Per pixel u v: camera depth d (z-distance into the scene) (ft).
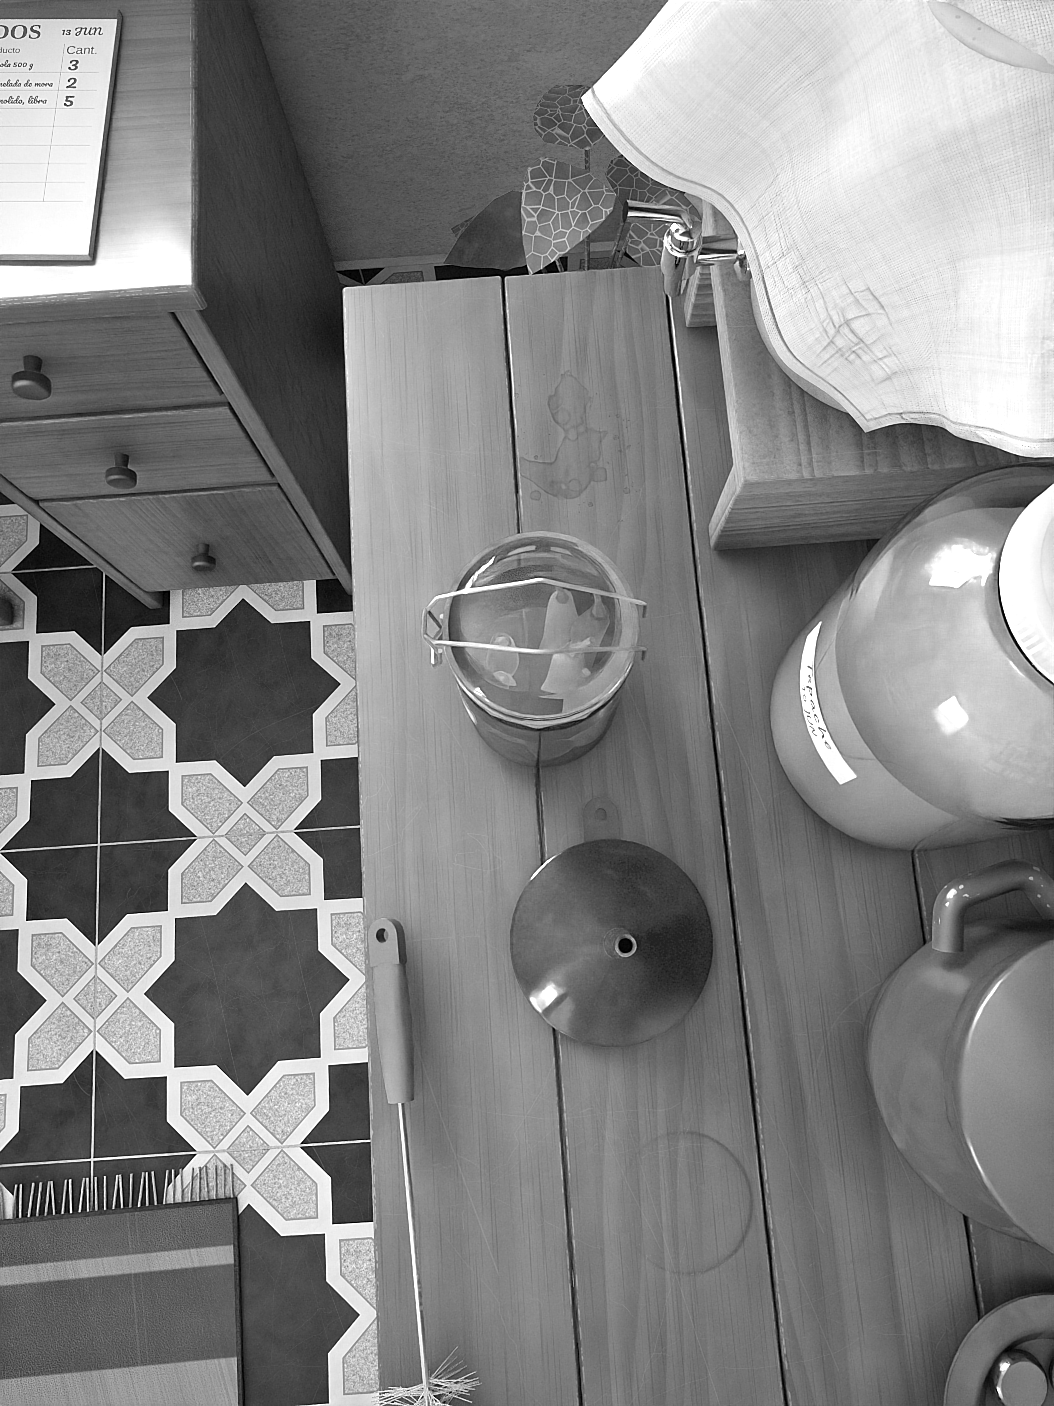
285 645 4.774
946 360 1.301
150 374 2.848
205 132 2.524
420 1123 1.910
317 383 4.098
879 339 1.393
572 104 3.346
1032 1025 1.389
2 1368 4.140
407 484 2.179
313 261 4.198
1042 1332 1.781
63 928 4.522
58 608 4.834
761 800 2.023
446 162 4.203
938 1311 1.826
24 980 4.478
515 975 1.940
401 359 2.241
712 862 2.001
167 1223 4.241
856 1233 1.855
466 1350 1.828
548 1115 1.908
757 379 1.748
